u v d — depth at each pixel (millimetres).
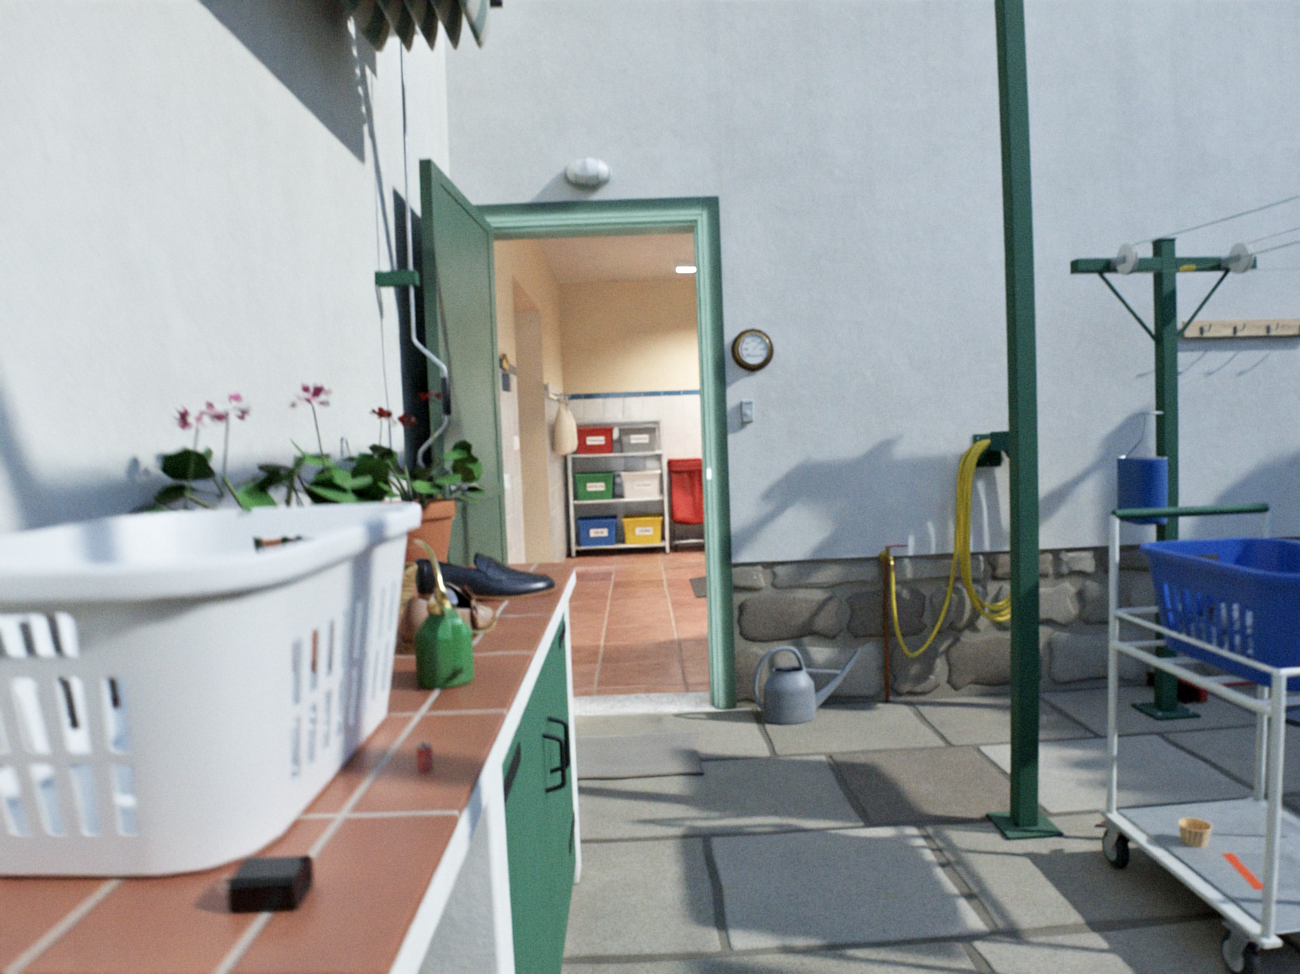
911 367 3511
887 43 3433
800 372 3504
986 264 3492
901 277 3489
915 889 2091
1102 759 2832
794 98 3440
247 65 1588
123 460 1164
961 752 2969
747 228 3467
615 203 3441
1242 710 3213
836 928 1941
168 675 596
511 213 3436
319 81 1978
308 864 612
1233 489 3565
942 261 3488
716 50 3423
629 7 3407
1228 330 3497
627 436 8239
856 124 3450
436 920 658
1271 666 1654
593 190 3448
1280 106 3474
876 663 3589
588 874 2239
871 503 3540
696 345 8706
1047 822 2383
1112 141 3471
